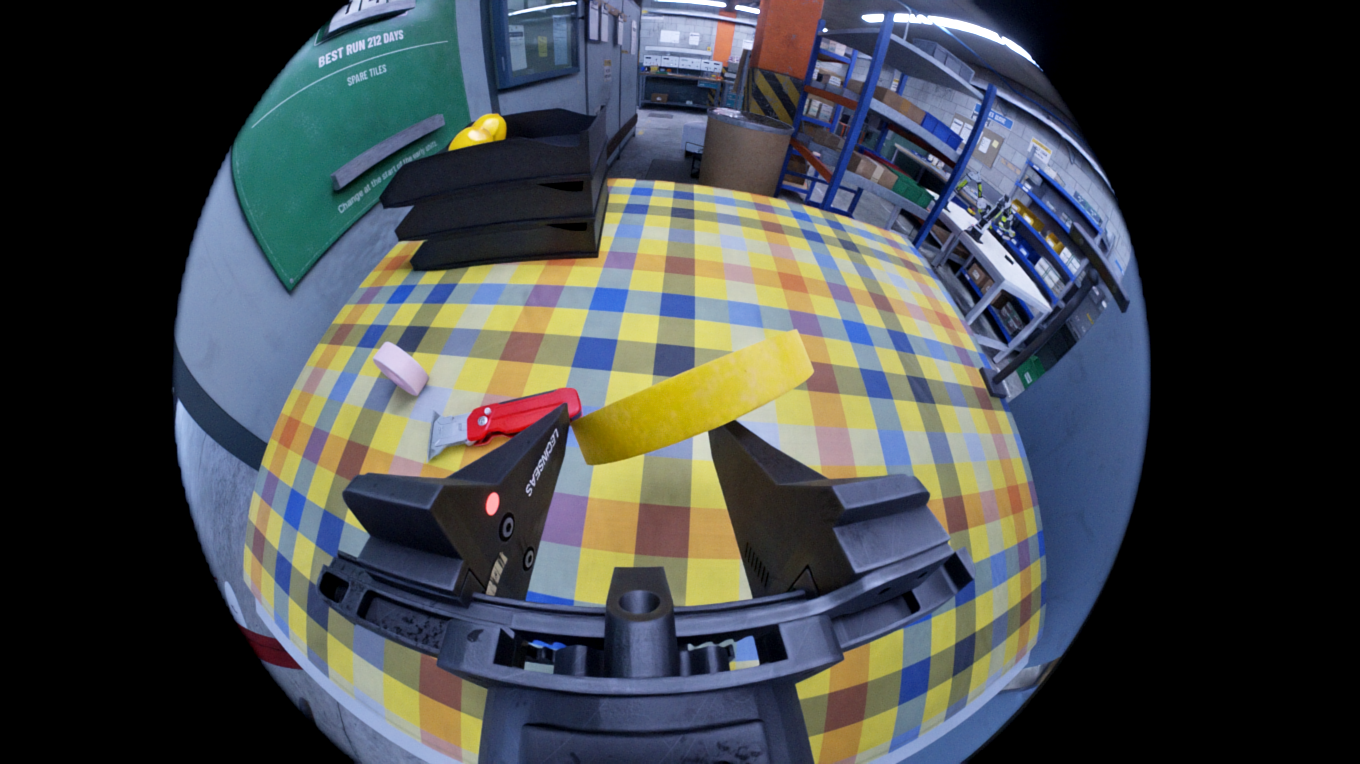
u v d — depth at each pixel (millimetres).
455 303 386
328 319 421
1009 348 1584
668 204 575
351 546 195
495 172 318
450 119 597
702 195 616
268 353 272
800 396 338
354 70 212
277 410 299
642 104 5759
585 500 260
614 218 528
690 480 278
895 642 184
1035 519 236
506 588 68
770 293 435
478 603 50
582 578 222
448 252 407
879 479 54
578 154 317
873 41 693
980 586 201
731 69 4873
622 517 255
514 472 76
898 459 298
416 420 284
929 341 420
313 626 125
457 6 344
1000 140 1504
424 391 305
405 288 404
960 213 1725
